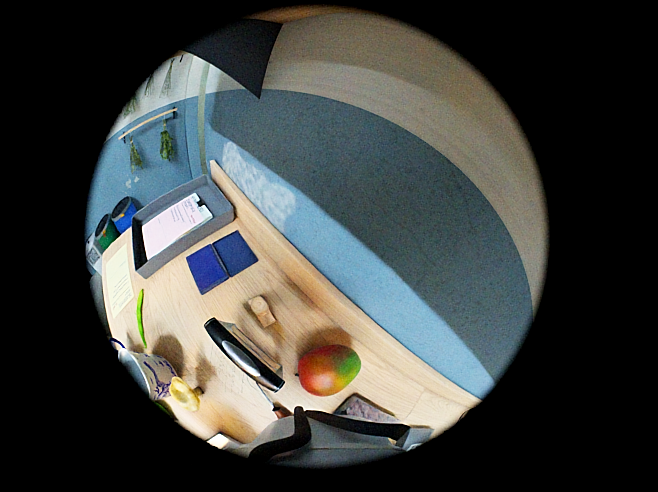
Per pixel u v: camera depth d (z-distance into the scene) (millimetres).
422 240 134
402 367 225
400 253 159
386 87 81
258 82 141
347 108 117
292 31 64
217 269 295
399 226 147
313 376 170
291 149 193
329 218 210
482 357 88
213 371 169
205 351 189
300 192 224
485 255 85
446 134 73
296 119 161
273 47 96
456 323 129
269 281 331
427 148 92
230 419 101
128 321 114
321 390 157
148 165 735
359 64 77
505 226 60
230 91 207
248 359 137
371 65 72
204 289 260
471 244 95
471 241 94
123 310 117
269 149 222
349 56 74
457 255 110
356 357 211
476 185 73
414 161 106
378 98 93
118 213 498
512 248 56
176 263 273
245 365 129
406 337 210
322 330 292
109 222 421
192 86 499
